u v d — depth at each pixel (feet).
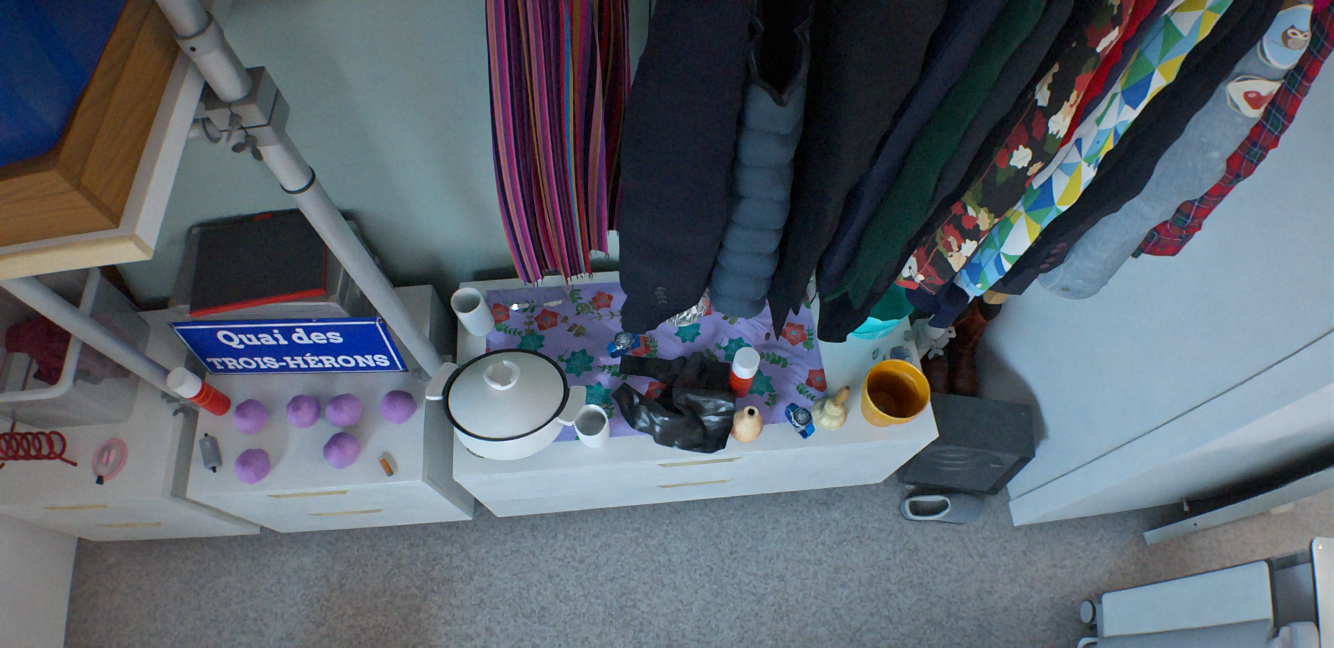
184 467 4.987
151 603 6.077
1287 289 3.398
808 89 2.303
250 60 3.419
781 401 5.070
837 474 5.831
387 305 3.965
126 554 6.252
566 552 6.409
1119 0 1.659
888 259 2.757
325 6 3.197
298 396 4.825
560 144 2.776
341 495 4.972
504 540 6.441
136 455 4.782
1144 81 1.968
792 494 6.678
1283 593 3.879
